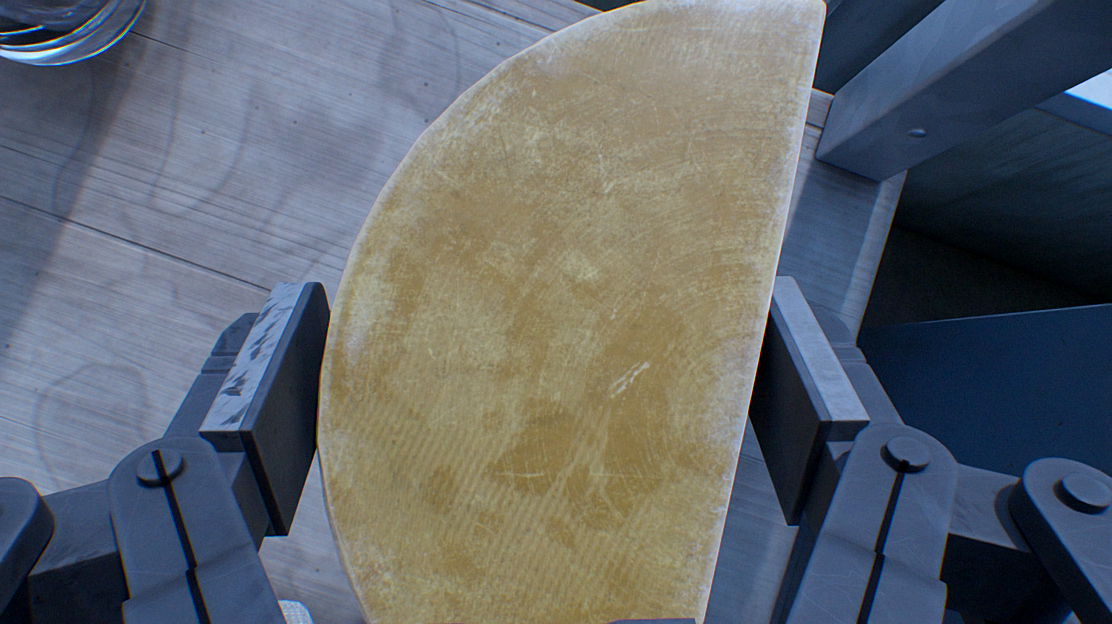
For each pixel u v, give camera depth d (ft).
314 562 0.862
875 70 0.823
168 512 0.259
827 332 0.375
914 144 0.806
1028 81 0.625
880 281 3.815
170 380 0.869
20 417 0.856
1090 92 2.242
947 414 2.433
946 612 2.110
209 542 0.249
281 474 0.332
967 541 0.273
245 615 0.209
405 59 0.918
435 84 0.918
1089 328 1.947
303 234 0.893
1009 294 3.851
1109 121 2.301
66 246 0.875
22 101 0.886
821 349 0.342
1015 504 0.276
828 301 0.925
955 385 2.445
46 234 0.875
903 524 0.256
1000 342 2.291
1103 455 1.762
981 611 0.291
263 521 0.323
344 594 0.861
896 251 3.833
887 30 1.942
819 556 0.227
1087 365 1.909
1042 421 1.999
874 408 0.328
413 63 0.918
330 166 0.901
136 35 0.901
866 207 0.938
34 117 0.885
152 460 0.273
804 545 3.103
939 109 0.717
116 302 0.873
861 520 0.258
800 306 0.371
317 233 0.894
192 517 0.257
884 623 0.208
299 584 0.859
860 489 0.269
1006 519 0.278
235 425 0.299
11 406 0.856
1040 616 0.282
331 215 0.897
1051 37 0.561
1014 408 2.126
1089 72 0.586
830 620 0.209
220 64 0.904
